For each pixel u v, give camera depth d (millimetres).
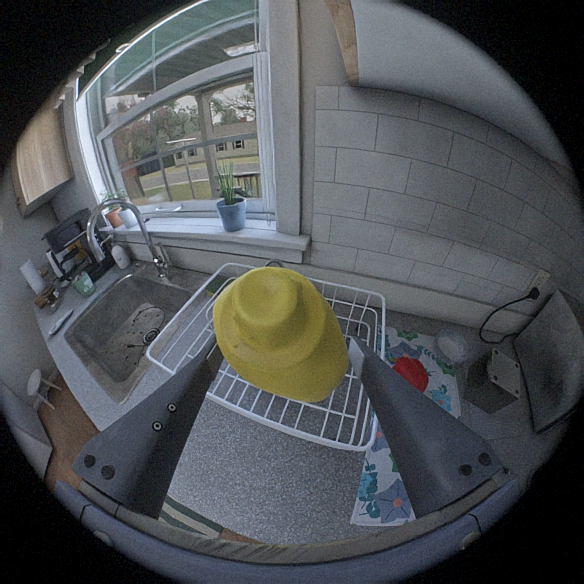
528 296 303
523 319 350
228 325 67
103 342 611
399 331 471
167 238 633
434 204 316
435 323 481
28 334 770
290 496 222
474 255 341
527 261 271
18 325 657
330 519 185
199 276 671
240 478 244
